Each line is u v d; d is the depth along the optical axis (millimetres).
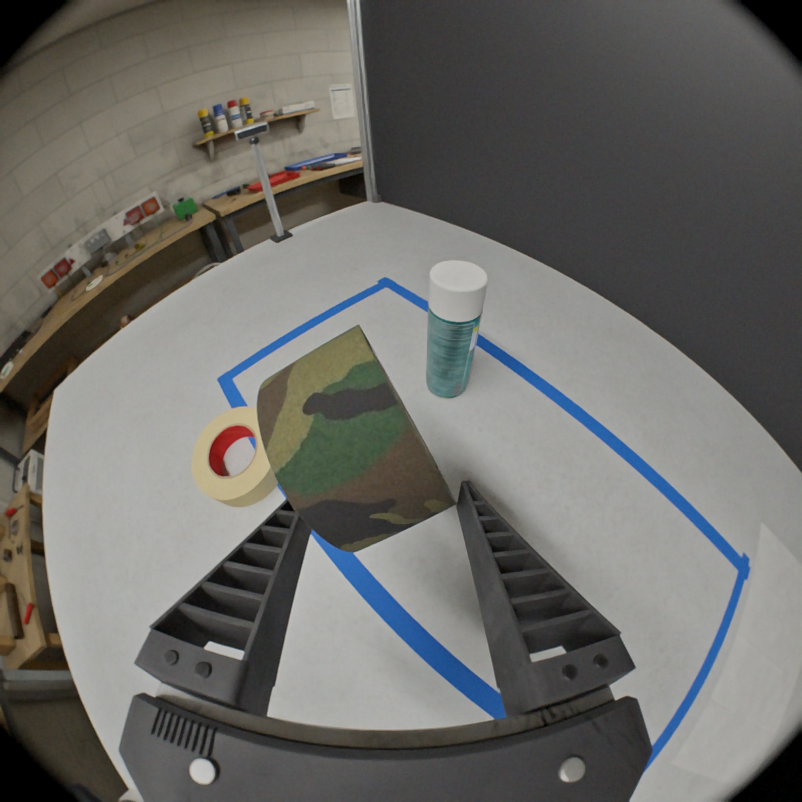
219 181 1413
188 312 592
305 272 637
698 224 294
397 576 280
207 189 1391
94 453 367
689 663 156
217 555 288
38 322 863
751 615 155
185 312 594
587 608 63
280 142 1499
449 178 664
